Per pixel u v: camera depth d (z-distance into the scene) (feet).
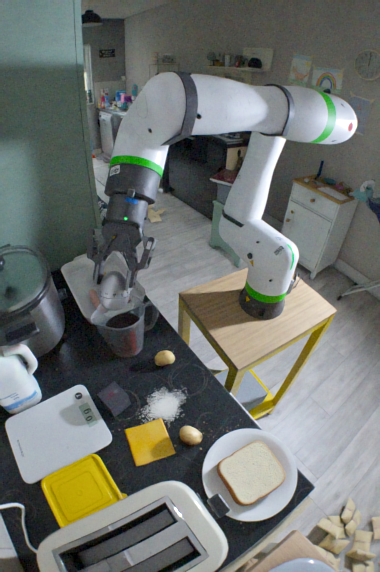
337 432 4.544
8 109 1.906
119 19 11.646
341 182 6.922
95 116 14.770
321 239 7.036
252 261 2.601
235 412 2.010
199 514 1.012
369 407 4.880
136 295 2.900
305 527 3.314
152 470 1.665
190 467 1.692
